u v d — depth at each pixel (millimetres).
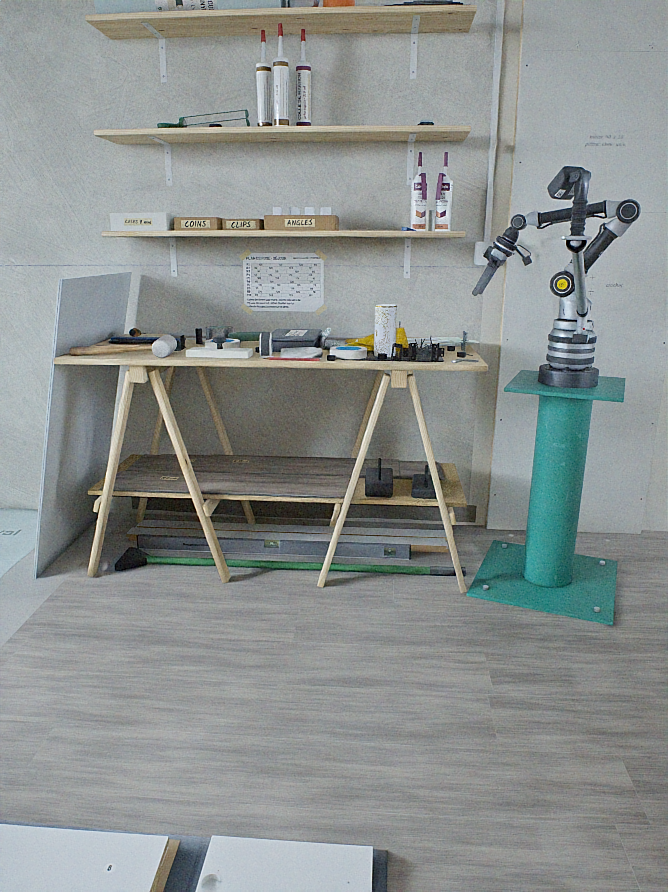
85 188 2402
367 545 2369
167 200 2394
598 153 2201
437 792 1355
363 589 2168
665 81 2121
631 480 2521
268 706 1612
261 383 2567
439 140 2250
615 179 2220
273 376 2556
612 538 2551
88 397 2316
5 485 2777
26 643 1855
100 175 2385
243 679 1713
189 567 2308
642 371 2399
